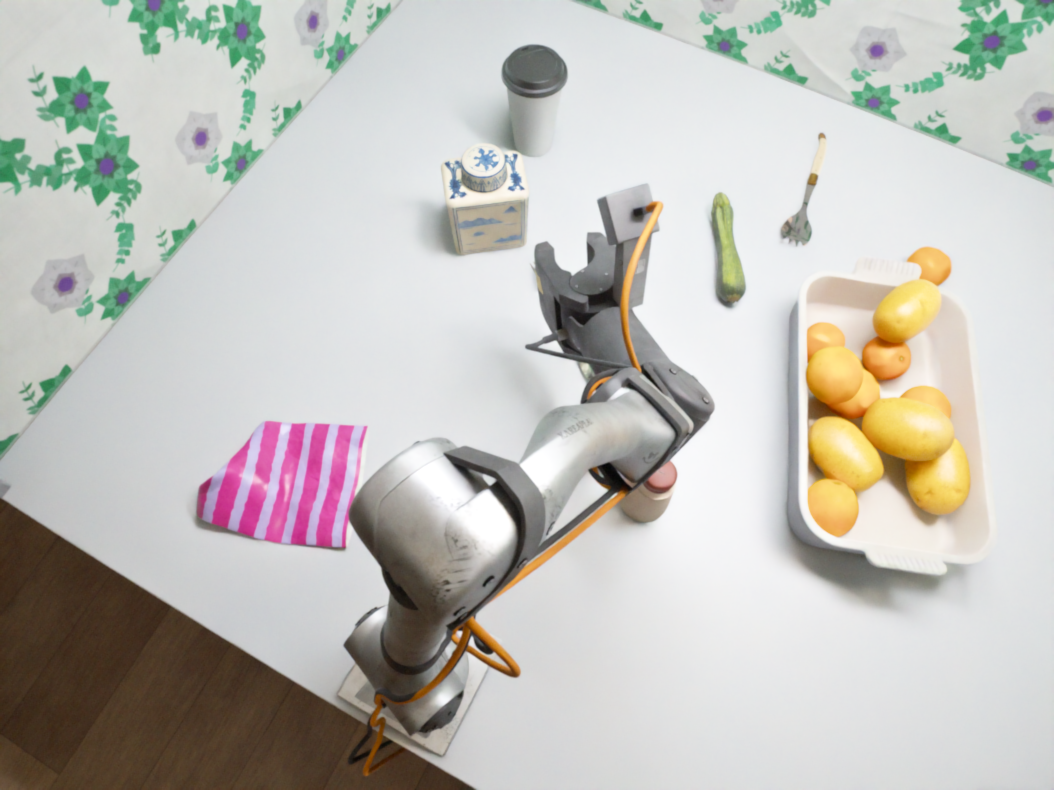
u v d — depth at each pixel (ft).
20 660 4.855
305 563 2.495
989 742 2.302
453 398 2.774
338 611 2.430
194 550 2.501
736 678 2.373
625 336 1.649
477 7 3.722
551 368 2.840
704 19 3.482
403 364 2.830
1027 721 2.331
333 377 2.798
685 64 3.583
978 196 3.280
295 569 2.485
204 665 4.888
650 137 3.366
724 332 2.931
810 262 3.090
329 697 2.315
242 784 4.588
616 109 3.436
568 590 2.481
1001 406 2.824
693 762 2.263
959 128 3.315
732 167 3.303
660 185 3.245
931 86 3.206
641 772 2.247
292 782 4.604
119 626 4.976
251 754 4.665
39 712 4.720
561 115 3.410
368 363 2.828
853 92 3.431
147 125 2.579
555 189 3.218
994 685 2.379
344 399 2.760
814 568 2.534
